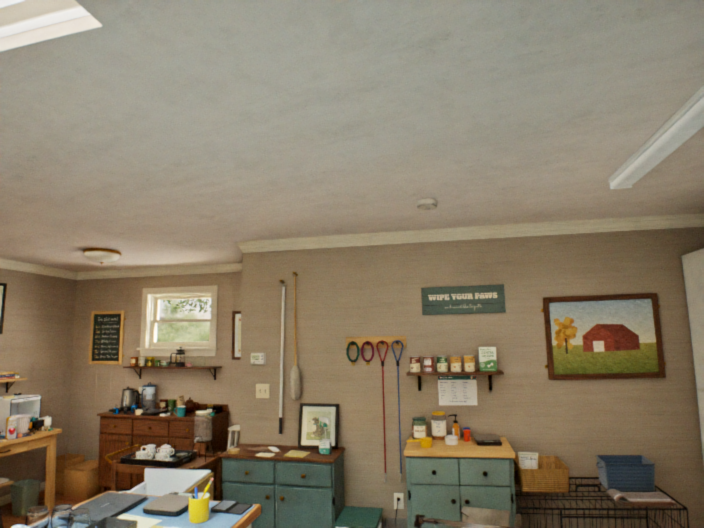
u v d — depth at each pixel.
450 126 1.724
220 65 1.298
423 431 3.105
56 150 1.836
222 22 1.114
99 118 1.583
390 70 1.347
